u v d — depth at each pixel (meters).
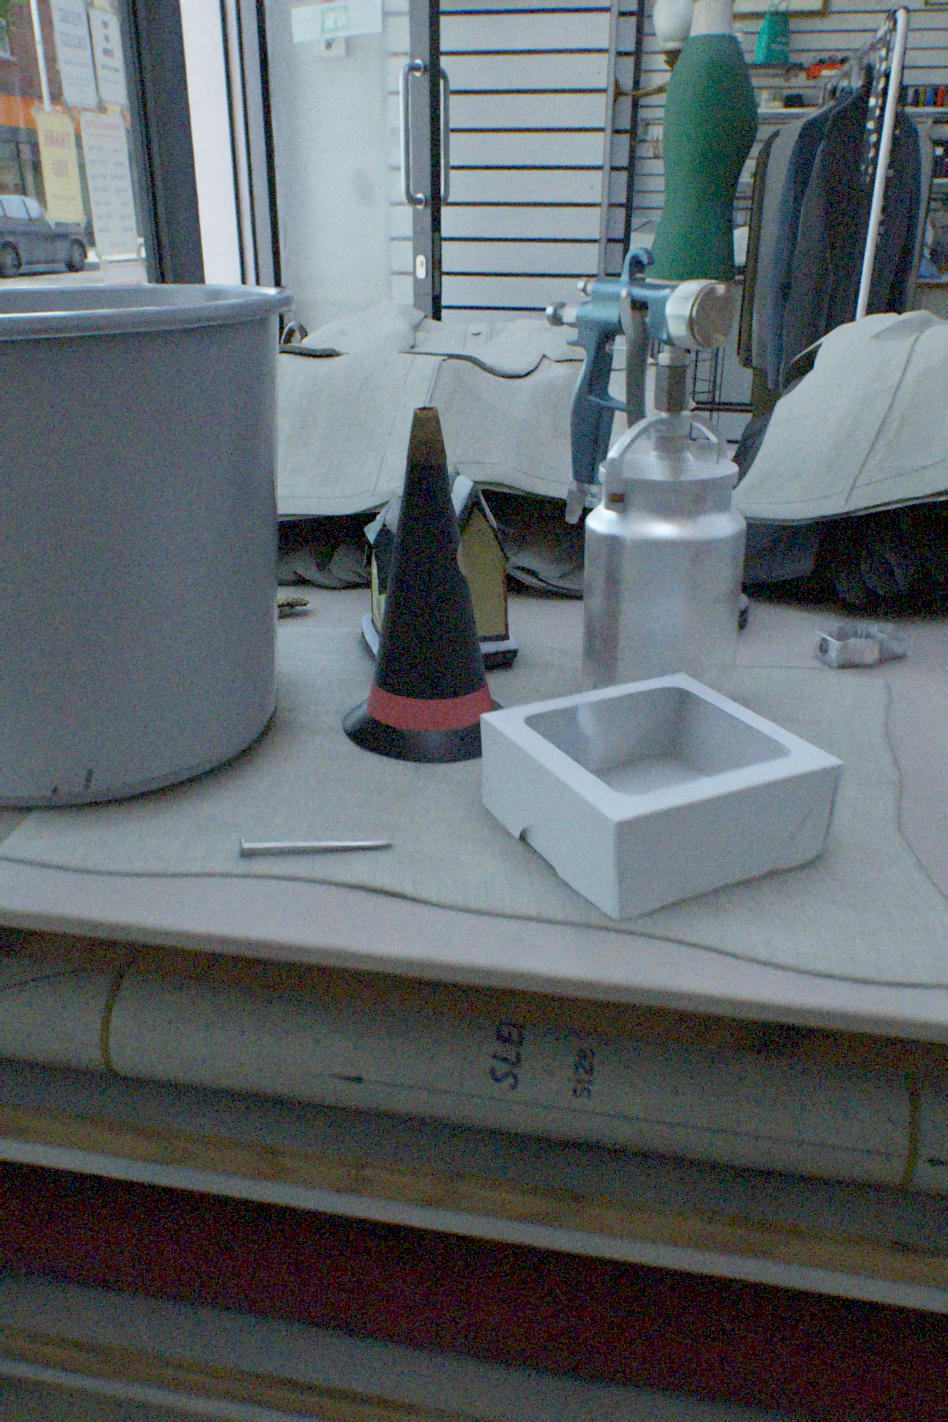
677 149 2.899
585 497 0.732
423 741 0.643
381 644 0.653
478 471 0.889
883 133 2.457
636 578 0.644
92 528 0.517
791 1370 0.764
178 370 0.512
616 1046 0.701
